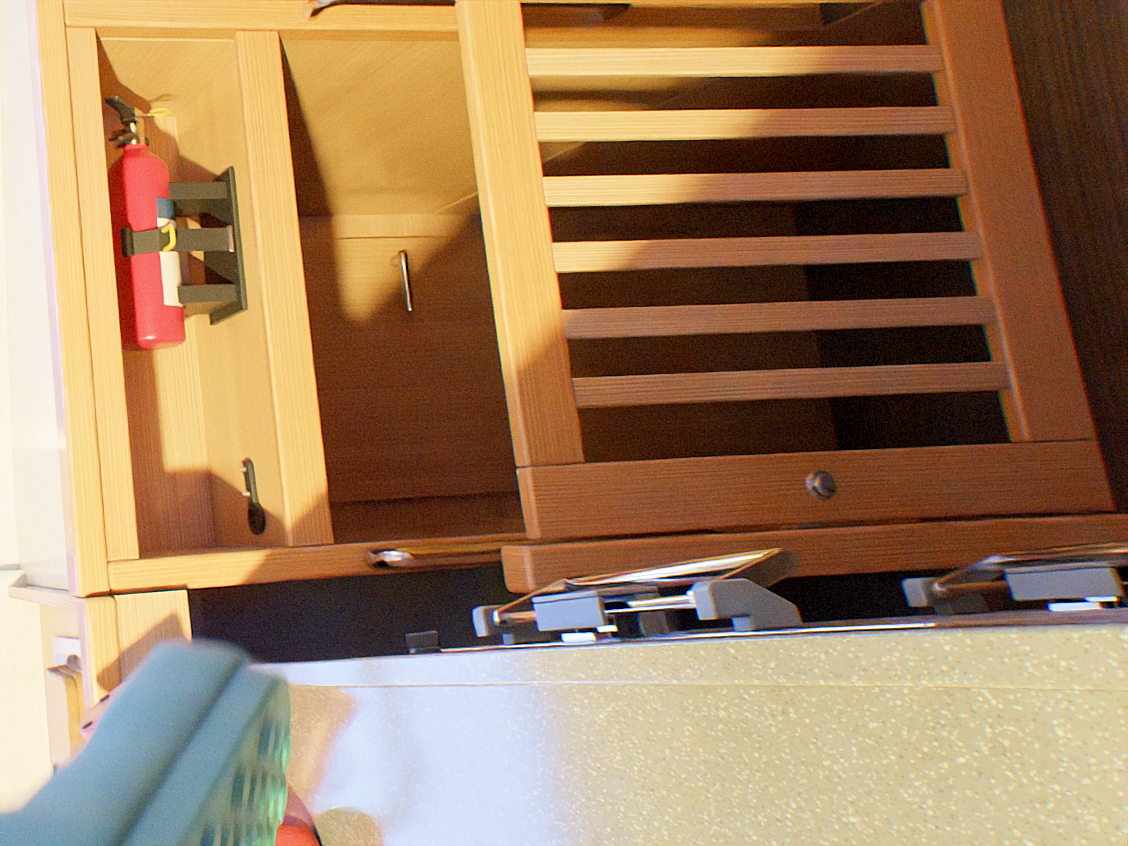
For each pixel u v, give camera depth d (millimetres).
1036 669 434
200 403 1703
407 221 2503
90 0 1430
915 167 2435
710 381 1236
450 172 2208
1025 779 457
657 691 619
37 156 1418
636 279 2568
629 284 2563
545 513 1170
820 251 1289
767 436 2565
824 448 2586
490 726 754
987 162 1343
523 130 1239
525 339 1198
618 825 652
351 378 2398
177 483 1676
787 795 550
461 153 2091
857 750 517
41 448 1560
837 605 1649
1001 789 465
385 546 1388
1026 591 933
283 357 1409
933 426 2419
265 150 1450
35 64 1414
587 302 2535
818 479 1230
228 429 1612
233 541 1609
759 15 1620
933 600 1013
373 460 2377
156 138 1759
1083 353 1364
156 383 1694
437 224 2516
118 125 1750
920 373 1286
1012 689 458
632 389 1217
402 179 2231
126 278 1547
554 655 668
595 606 804
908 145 2270
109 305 1376
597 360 2517
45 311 1517
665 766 617
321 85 1701
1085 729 437
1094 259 1352
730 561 791
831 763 528
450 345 2455
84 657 1287
